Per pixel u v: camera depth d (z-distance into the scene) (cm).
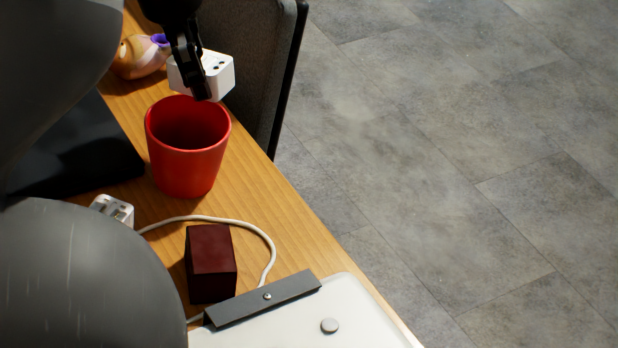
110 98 141.2
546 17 307.7
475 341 213.0
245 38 143.7
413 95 271.7
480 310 219.4
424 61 283.5
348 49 283.5
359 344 102.1
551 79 284.5
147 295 62.4
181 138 131.8
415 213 238.9
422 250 230.5
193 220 126.1
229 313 102.3
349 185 243.3
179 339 64.7
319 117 260.4
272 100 145.4
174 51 115.5
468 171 251.9
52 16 60.1
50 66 60.8
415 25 296.0
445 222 237.9
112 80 144.1
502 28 300.4
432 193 244.6
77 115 134.2
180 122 130.3
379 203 240.0
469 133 262.8
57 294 58.5
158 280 64.2
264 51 141.3
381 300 120.1
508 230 238.4
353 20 294.2
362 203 239.3
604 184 254.4
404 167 250.2
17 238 59.9
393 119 263.3
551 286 226.9
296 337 101.8
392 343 102.6
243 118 149.5
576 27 305.7
